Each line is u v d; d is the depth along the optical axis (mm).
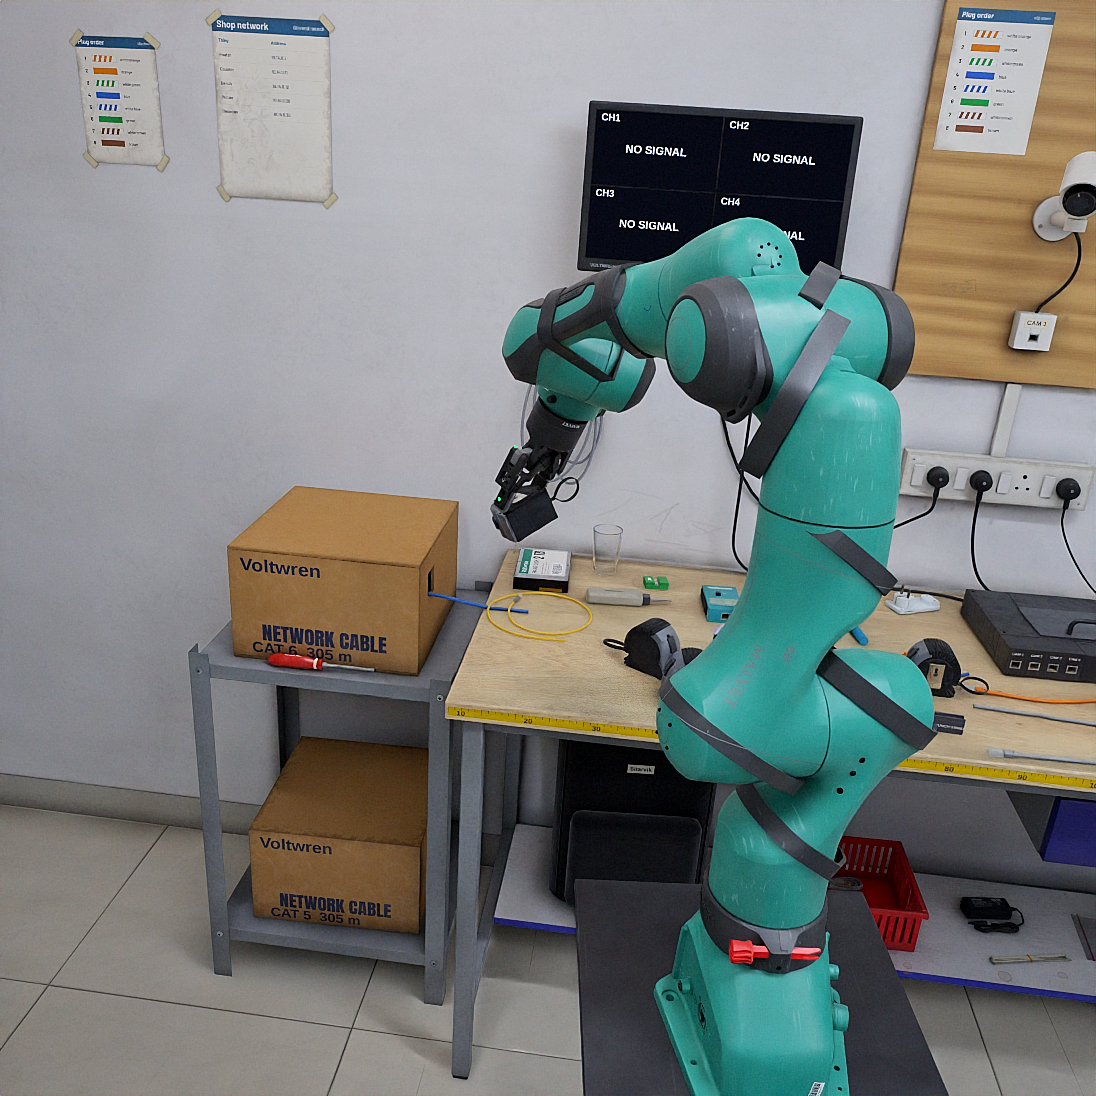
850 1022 1005
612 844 1906
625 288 1016
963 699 1580
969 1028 1993
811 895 918
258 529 1770
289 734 2280
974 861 2197
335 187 1836
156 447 2065
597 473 1976
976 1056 1931
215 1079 1787
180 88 1804
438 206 1827
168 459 2072
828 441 772
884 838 2202
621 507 1995
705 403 837
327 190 1838
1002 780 1423
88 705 2321
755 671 828
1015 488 1865
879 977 1063
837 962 1079
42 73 1823
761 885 909
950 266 1746
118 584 2194
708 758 832
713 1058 923
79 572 2194
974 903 2053
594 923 1112
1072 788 1415
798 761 851
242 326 1951
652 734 1461
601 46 1701
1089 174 1511
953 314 1774
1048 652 1639
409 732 2245
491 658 1613
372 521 1839
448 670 1772
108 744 2355
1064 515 1899
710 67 1694
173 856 2320
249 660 1763
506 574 1928
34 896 2175
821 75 1679
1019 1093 1858
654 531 2006
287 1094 1768
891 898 2089
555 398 1311
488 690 1519
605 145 1685
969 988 2089
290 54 1761
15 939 2059
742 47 1677
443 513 1900
